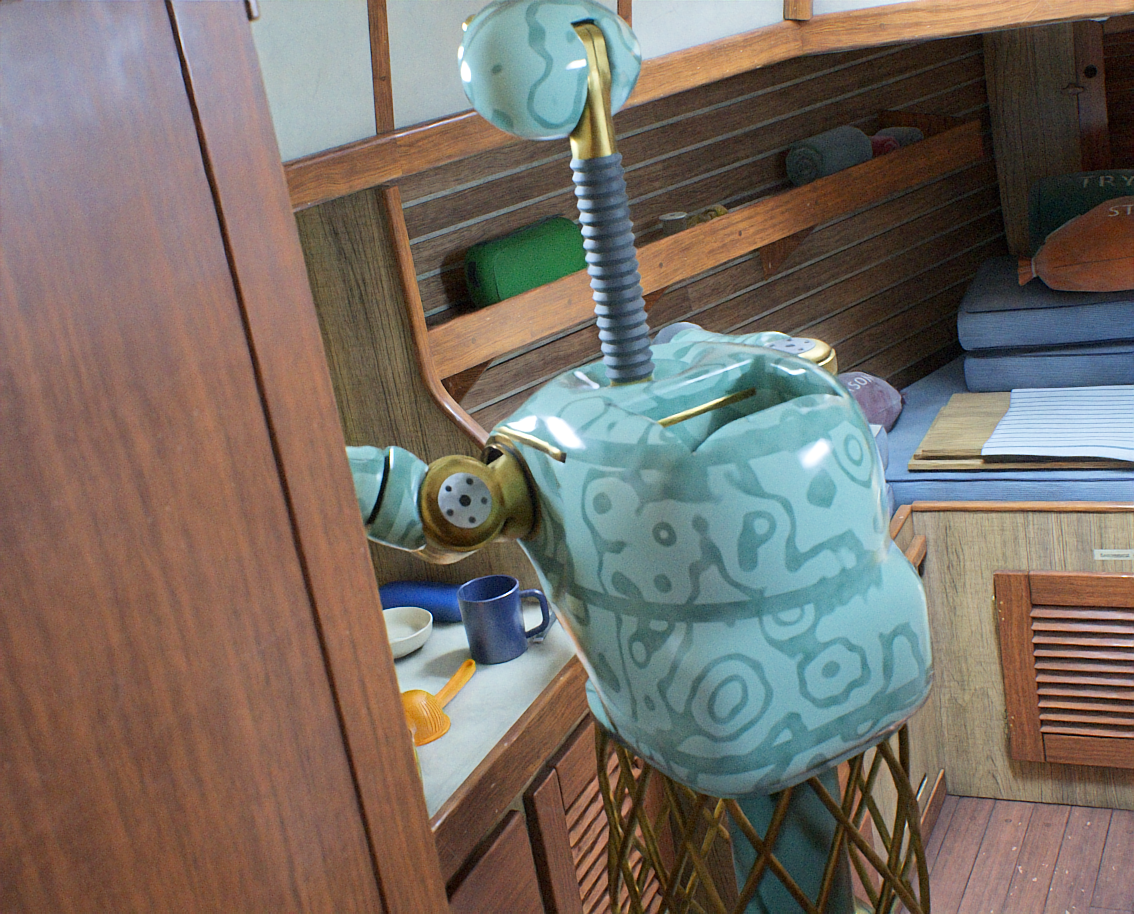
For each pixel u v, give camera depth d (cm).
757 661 123.1
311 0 192.0
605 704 136.4
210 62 87.4
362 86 201.2
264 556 91.6
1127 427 288.5
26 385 75.6
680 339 169.6
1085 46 352.7
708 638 123.6
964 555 293.8
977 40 363.6
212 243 87.9
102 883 79.6
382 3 200.1
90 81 79.7
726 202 313.8
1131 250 303.4
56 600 77.1
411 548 134.6
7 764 74.2
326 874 96.6
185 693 85.4
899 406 319.9
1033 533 286.9
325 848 96.6
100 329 80.0
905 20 250.6
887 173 312.1
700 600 123.2
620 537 124.8
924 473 296.6
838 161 312.1
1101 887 278.7
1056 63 358.0
